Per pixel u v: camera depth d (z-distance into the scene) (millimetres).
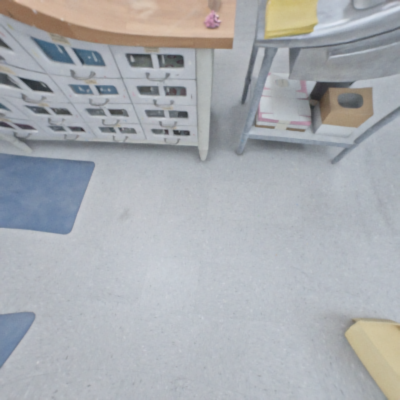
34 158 1589
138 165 1562
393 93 1786
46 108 1118
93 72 881
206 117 1111
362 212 1389
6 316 1191
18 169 1547
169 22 730
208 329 1141
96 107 1087
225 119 1720
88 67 869
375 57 803
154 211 1418
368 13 717
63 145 1648
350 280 1226
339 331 1134
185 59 804
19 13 743
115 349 1114
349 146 1314
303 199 1434
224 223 1377
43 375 1105
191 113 1090
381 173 1503
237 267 1269
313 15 729
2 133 1397
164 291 1223
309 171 1519
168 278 1251
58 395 1080
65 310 1190
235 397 1045
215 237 1342
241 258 1289
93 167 1554
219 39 703
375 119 1697
